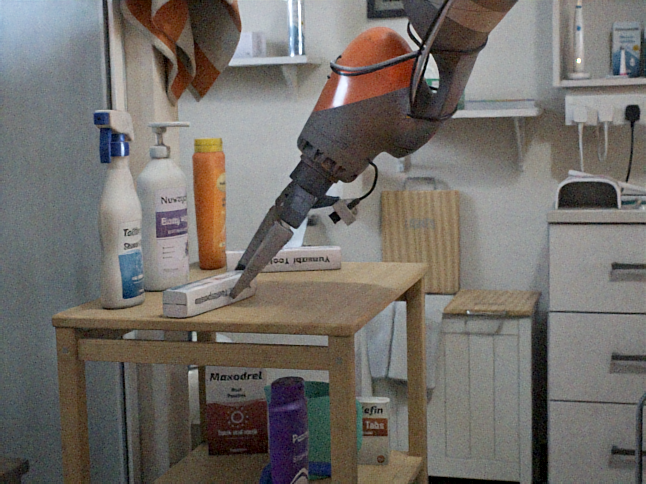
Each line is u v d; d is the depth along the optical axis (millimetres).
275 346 1396
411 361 1848
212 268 1833
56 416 1958
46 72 1888
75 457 1486
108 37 1815
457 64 1408
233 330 1396
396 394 2960
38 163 1911
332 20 3219
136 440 1906
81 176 1892
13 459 1825
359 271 1778
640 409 1131
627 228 2641
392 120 1461
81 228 1903
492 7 1350
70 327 1467
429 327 2889
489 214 3157
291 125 3288
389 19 3173
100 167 1880
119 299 1492
